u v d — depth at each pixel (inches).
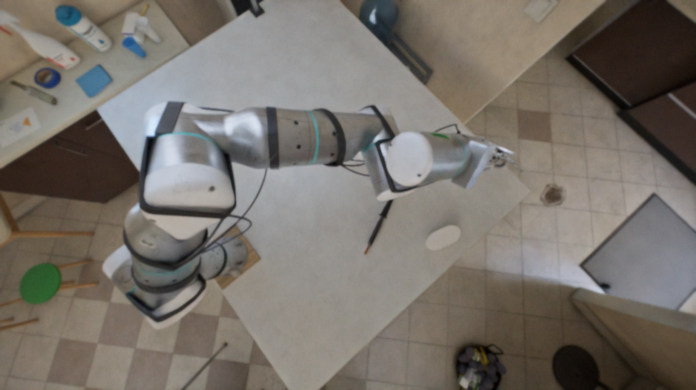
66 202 72.70
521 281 68.19
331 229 36.10
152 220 10.14
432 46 50.90
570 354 63.76
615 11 86.65
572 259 69.39
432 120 39.66
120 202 72.71
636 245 69.98
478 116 78.39
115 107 40.13
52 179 53.01
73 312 66.55
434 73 55.33
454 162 15.36
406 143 14.63
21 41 43.96
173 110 11.91
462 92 52.14
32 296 57.09
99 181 61.62
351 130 16.12
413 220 36.37
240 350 64.66
